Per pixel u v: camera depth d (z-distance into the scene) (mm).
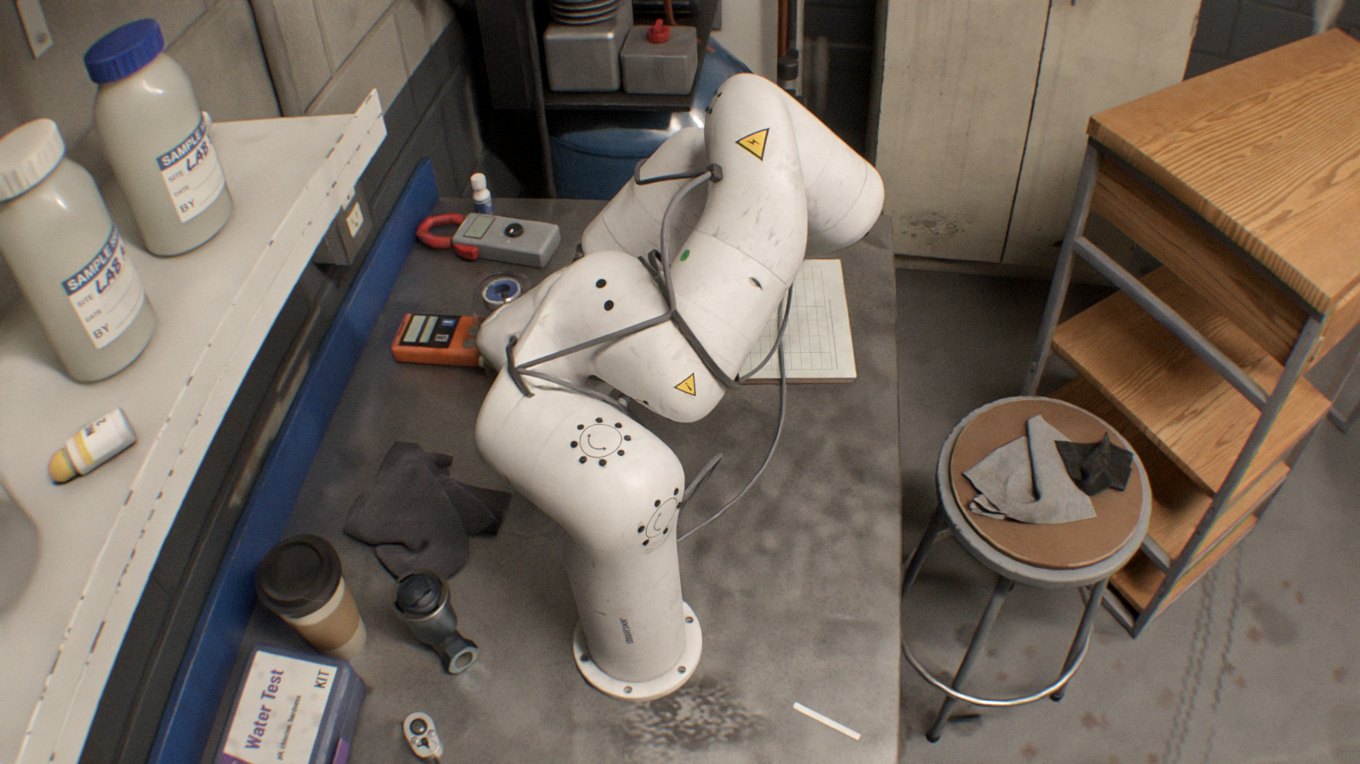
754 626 932
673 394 689
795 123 730
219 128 712
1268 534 1990
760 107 695
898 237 2523
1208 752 1647
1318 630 1801
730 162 694
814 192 756
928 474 2166
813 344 1183
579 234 1350
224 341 516
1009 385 2340
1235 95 1473
